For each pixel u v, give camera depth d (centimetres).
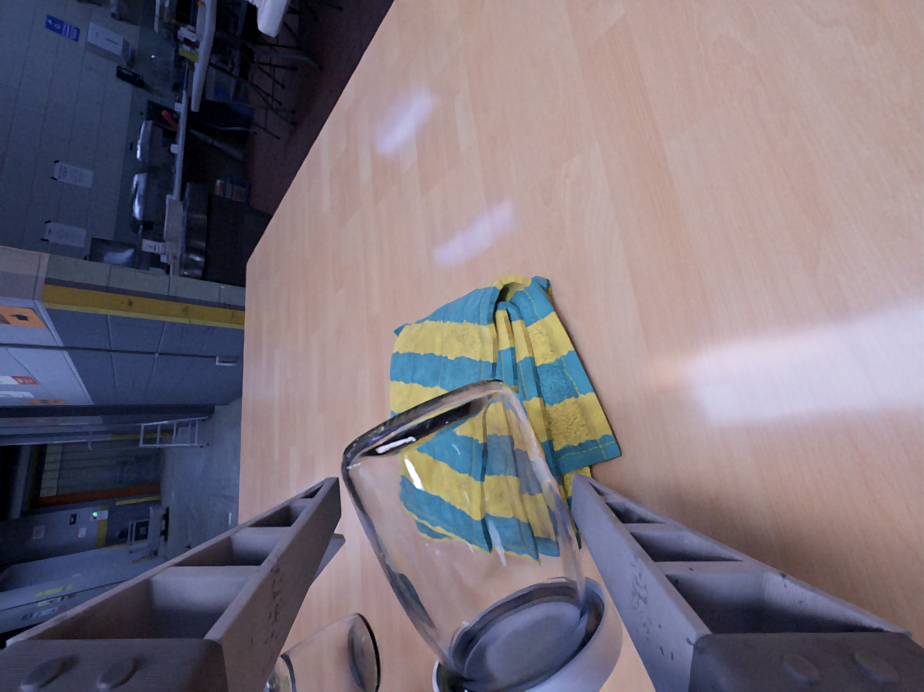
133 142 432.2
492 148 27.2
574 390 19.2
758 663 5.6
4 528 990.5
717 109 16.4
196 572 7.8
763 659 5.7
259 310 77.3
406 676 30.0
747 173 15.3
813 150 13.8
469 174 28.9
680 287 16.9
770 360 14.3
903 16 12.4
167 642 6.1
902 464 11.7
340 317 45.6
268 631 7.7
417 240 33.8
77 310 153.0
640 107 19.0
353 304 43.0
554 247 22.3
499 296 22.4
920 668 5.5
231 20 501.8
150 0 479.9
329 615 41.5
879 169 12.5
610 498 10.8
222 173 490.2
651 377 17.6
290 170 327.9
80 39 421.0
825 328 13.2
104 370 251.5
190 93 312.6
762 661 5.7
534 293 20.6
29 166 369.6
